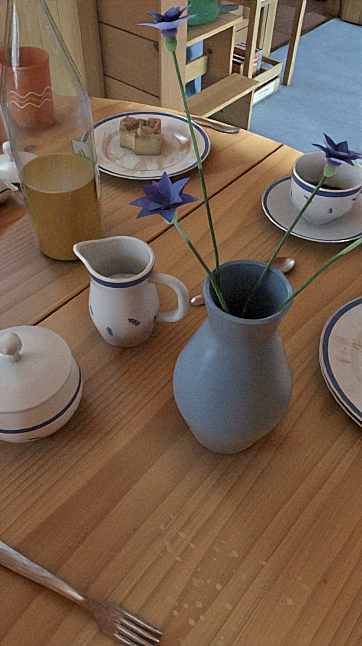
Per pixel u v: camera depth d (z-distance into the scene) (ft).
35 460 1.369
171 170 2.250
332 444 1.417
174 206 0.720
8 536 1.238
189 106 6.278
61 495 1.306
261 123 7.433
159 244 1.976
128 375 1.559
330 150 0.902
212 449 1.363
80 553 1.214
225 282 1.100
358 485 1.340
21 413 1.232
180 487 1.326
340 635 1.116
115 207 2.129
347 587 1.178
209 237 2.010
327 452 1.400
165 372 1.569
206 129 2.579
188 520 1.270
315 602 1.156
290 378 1.215
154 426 1.443
